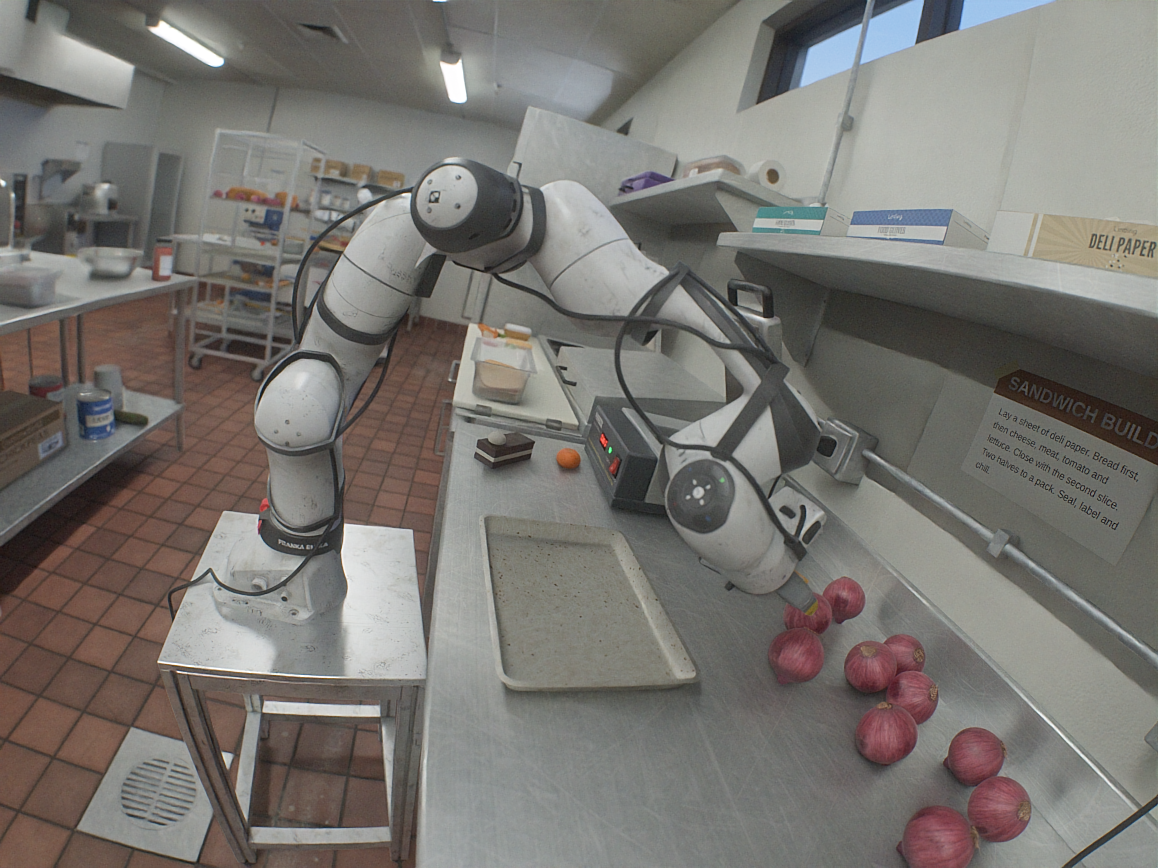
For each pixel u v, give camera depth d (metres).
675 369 1.623
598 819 0.350
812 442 0.477
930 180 0.799
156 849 0.649
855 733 0.472
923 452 0.770
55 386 1.439
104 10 2.323
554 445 1.155
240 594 0.611
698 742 0.455
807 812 0.382
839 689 0.573
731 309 0.481
